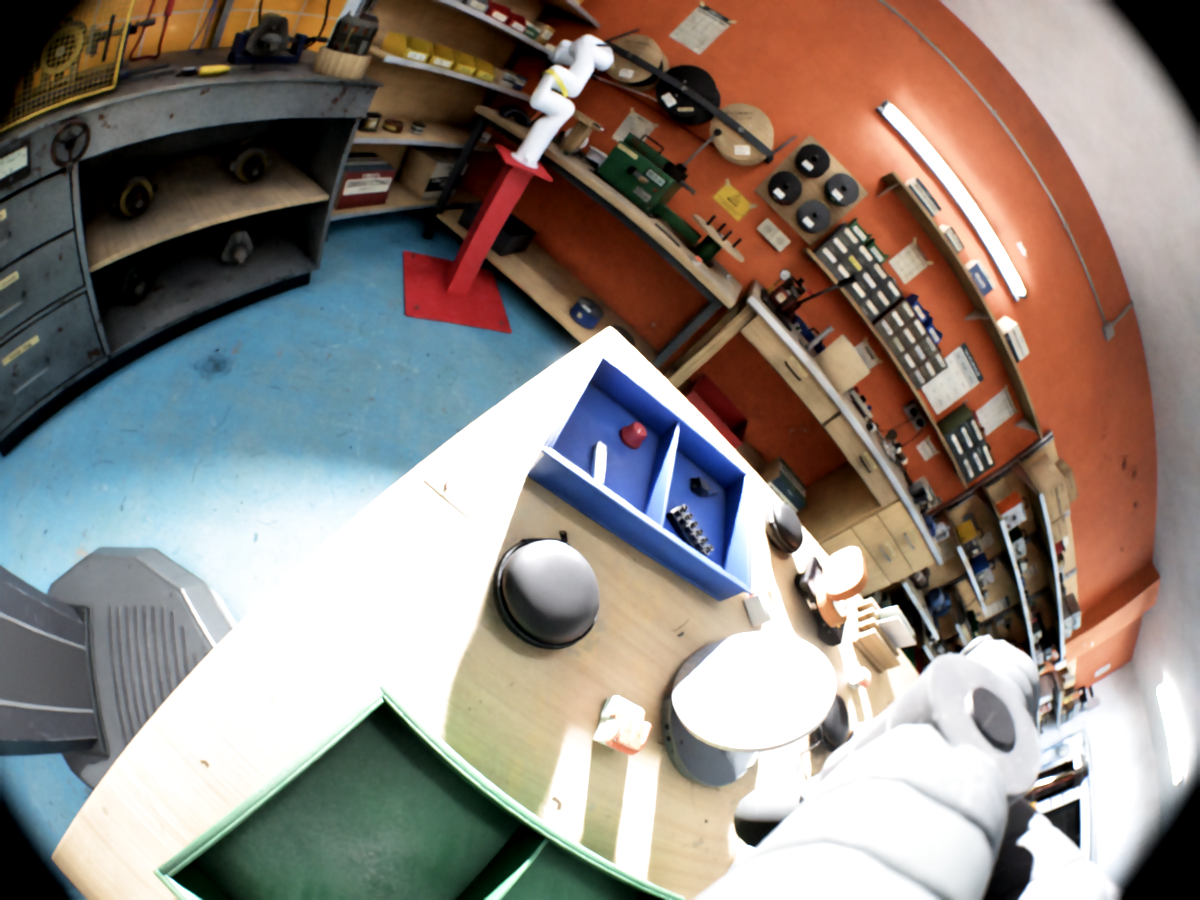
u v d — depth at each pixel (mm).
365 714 134
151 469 597
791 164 1408
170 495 617
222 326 910
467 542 260
